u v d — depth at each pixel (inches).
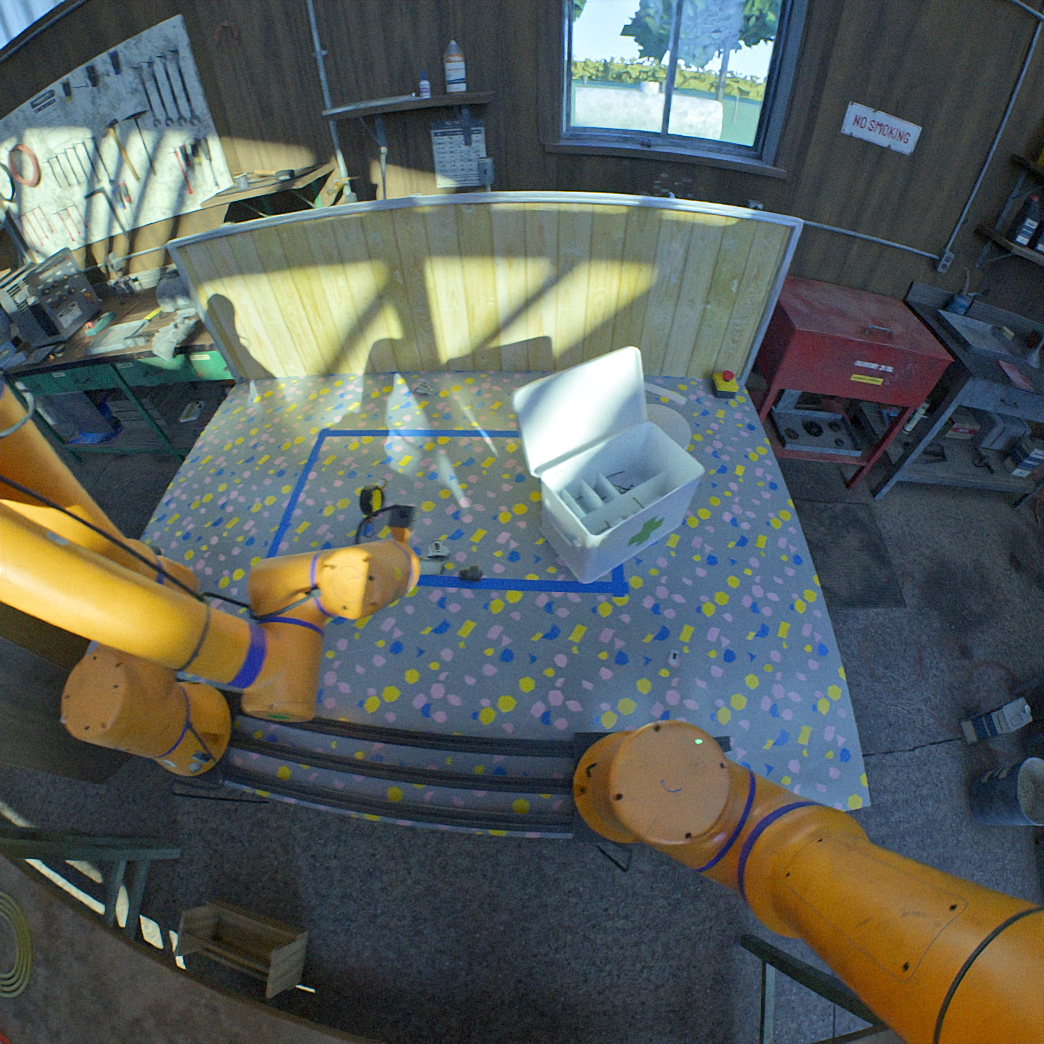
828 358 57.67
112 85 41.38
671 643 34.67
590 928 40.33
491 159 57.58
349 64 46.62
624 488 44.14
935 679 56.03
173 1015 13.27
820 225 59.47
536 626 35.93
